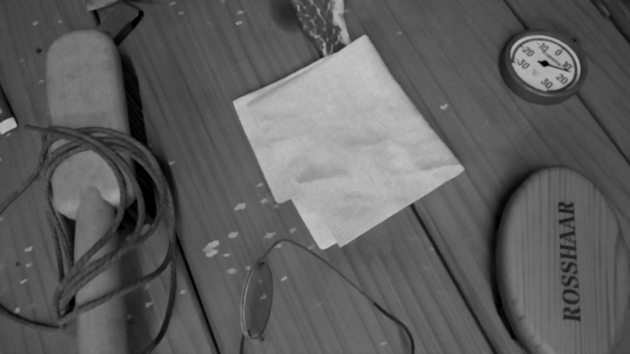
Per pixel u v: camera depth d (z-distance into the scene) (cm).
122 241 32.6
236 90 37.1
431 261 32.1
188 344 30.1
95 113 29.7
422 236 32.7
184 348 30.0
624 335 30.3
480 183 34.3
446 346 30.1
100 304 24.1
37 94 37.0
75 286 24.4
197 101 36.7
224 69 37.8
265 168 34.3
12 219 33.2
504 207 33.6
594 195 30.5
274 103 35.6
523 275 28.6
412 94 37.0
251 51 38.5
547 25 39.5
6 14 39.9
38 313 30.8
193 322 30.6
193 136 35.6
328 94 36.1
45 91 37.1
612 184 34.2
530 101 36.5
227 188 34.0
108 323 24.0
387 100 35.7
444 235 32.8
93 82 30.5
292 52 38.5
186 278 31.7
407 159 34.4
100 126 29.3
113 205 27.9
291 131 35.2
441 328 30.5
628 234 32.8
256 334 27.6
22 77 37.6
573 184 30.8
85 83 30.5
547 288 28.3
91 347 23.4
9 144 35.4
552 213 30.0
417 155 34.4
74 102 30.0
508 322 30.6
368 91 36.0
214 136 35.6
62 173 28.1
